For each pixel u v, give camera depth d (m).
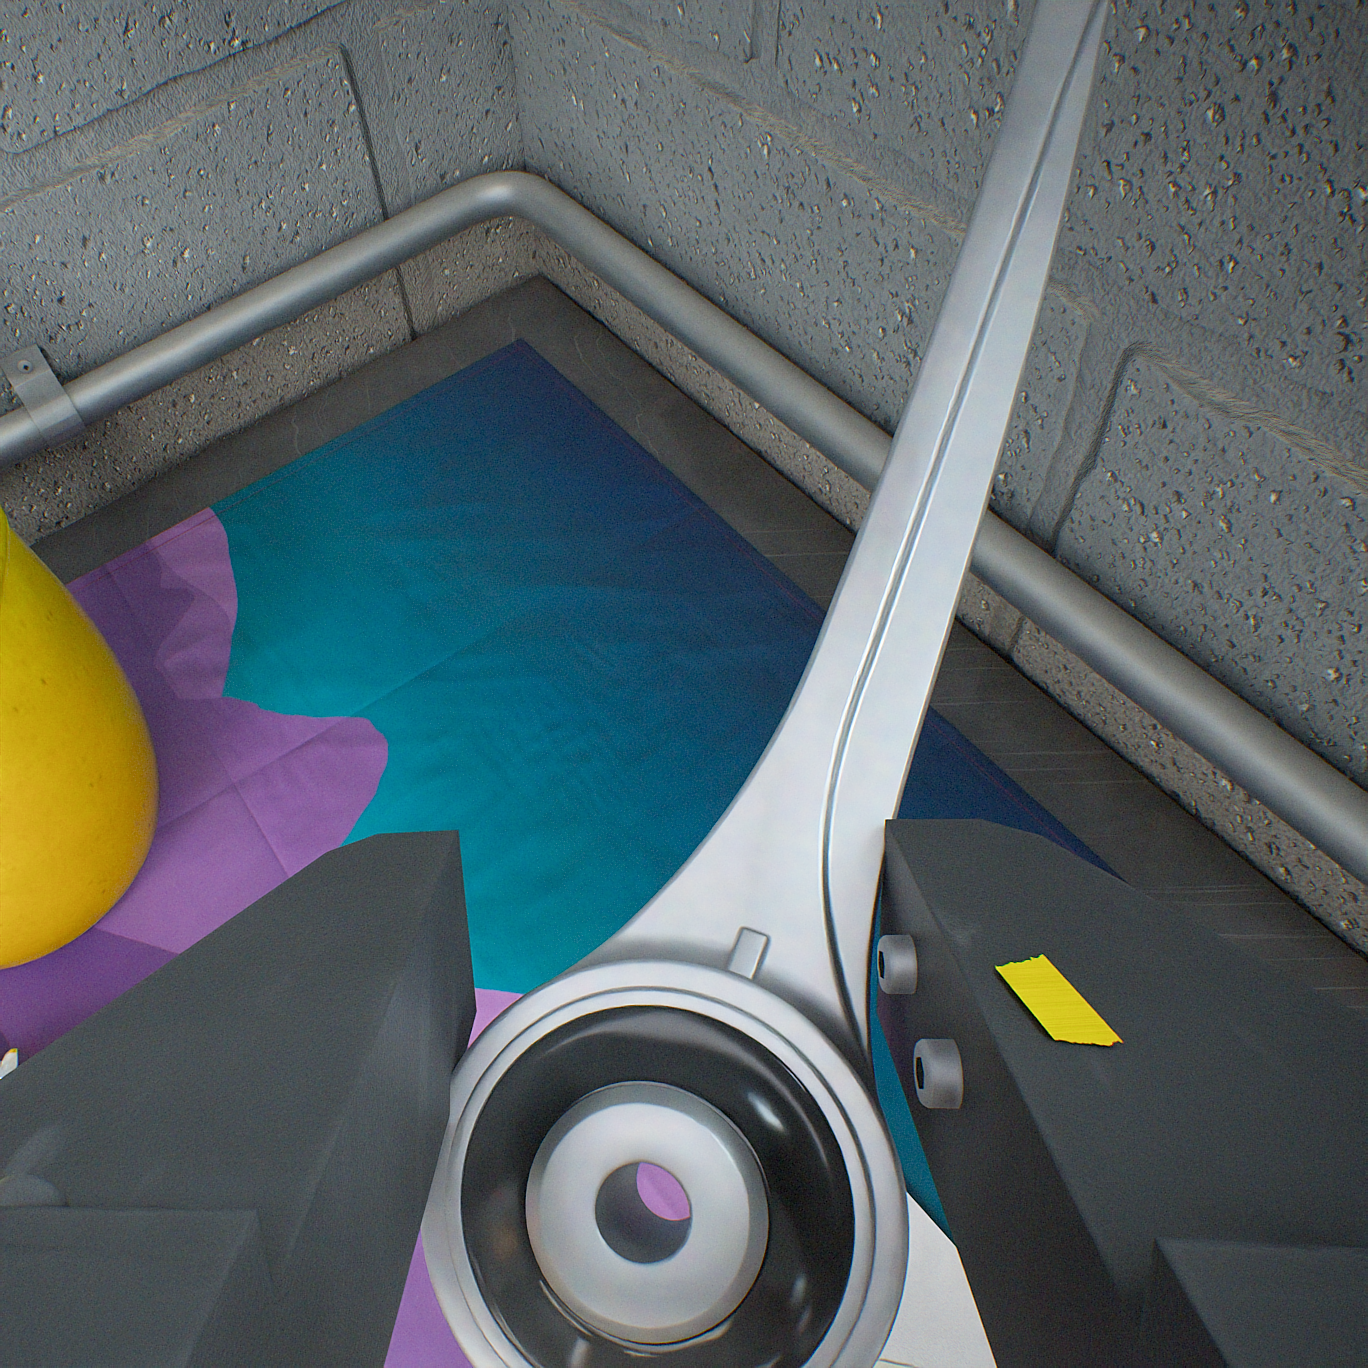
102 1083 0.091
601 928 0.479
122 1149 0.083
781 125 0.473
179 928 0.511
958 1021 0.096
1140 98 0.333
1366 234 0.300
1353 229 0.302
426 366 0.690
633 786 0.512
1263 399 0.353
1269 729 0.391
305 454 0.666
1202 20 0.307
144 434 0.667
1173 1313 0.056
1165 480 0.396
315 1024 0.097
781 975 0.123
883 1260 0.110
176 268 0.608
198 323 0.612
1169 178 0.338
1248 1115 0.076
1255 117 0.308
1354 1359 0.050
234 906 0.512
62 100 0.524
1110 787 0.477
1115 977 0.093
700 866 0.128
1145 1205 0.069
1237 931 0.437
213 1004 0.101
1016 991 0.091
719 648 0.545
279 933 0.113
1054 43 0.142
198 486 0.666
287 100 0.577
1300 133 0.301
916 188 0.429
